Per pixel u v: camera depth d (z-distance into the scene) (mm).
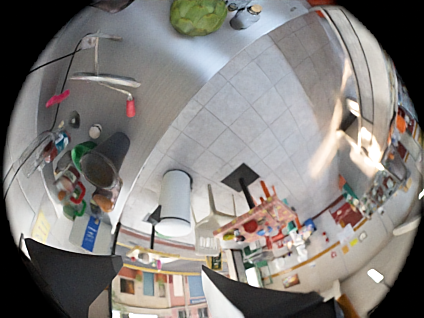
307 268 3037
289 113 1209
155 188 1675
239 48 183
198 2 60
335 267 2230
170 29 134
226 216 1565
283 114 1214
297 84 975
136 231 2507
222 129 1269
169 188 1286
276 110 1179
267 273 4049
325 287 2039
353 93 934
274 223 1233
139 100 229
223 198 2023
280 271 3726
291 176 1941
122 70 170
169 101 246
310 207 3097
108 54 129
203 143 1346
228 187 1865
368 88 343
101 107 209
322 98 1067
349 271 1685
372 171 863
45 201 215
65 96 129
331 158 1826
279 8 87
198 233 1589
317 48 626
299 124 1311
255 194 2090
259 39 672
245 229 1040
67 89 130
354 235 2244
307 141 1499
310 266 2995
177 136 1246
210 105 1089
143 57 166
